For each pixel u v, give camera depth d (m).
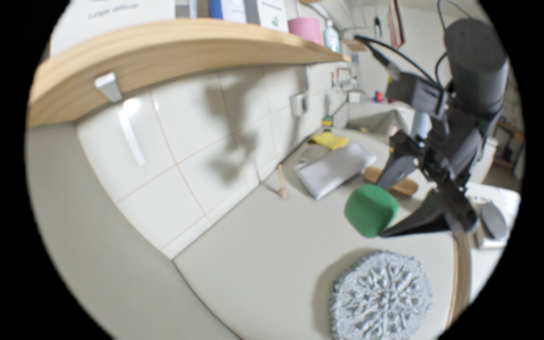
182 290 0.147
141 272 0.091
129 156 0.173
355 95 1.312
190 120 0.263
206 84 0.274
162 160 0.227
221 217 0.365
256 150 0.440
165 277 0.139
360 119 1.313
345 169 0.395
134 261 0.096
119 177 0.158
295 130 0.611
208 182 0.321
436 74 0.088
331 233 0.281
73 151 0.069
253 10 0.196
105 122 0.130
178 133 0.247
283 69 0.474
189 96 0.250
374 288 0.139
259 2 0.185
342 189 0.393
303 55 0.295
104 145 0.133
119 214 0.144
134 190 0.183
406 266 0.147
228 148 0.355
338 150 0.484
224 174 0.357
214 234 0.313
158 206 0.223
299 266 0.227
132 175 0.180
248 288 0.194
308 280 0.198
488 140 0.479
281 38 0.152
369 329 0.075
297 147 0.654
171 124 0.232
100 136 0.125
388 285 0.133
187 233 0.280
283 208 0.371
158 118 0.210
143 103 0.181
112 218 0.113
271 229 0.317
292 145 0.612
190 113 0.260
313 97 0.710
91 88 0.052
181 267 0.223
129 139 0.163
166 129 0.226
